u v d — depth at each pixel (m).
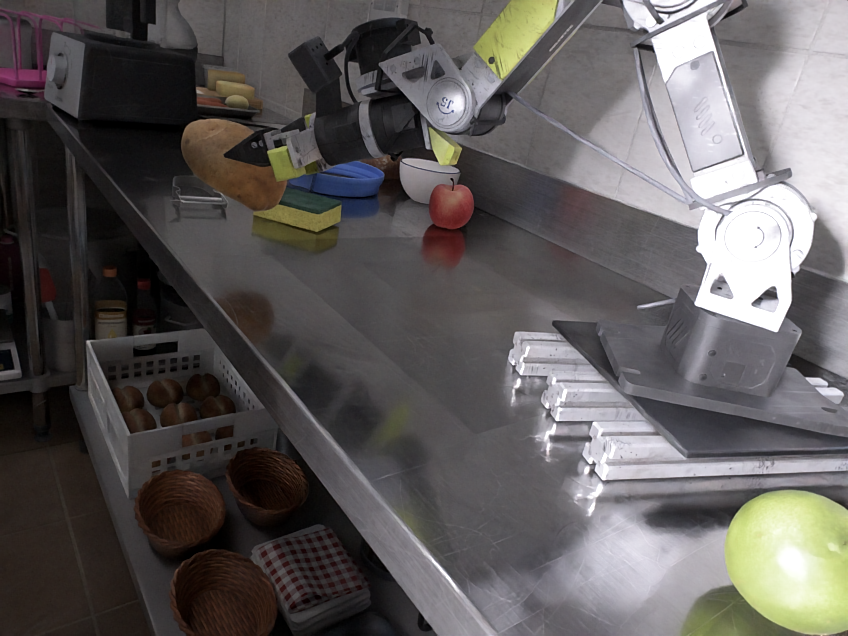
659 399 0.472
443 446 0.429
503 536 0.358
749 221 0.449
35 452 1.627
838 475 0.492
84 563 1.344
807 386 0.528
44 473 1.565
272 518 1.239
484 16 1.131
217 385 1.627
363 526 0.386
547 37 0.510
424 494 0.379
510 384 0.531
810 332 0.714
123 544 1.171
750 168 0.443
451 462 0.414
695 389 0.481
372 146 0.607
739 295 0.467
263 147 0.597
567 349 0.549
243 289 0.610
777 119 0.754
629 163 0.923
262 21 1.878
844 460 0.491
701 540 0.387
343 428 0.426
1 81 1.417
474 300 0.700
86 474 1.588
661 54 0.460
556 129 1.026
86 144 1.037
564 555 0.353
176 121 1.290
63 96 1.202
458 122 0.542
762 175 0.463
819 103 0.717
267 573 1.106
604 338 0.550
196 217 0.790
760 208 0.445
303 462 1.478
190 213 0.800
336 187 1.016
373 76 0.580
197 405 1.598
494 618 0.304
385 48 0.578
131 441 1.214
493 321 0.654
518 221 1.064
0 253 1.847
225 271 0.644
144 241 0.754
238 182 0.644
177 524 1.225
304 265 0.703
